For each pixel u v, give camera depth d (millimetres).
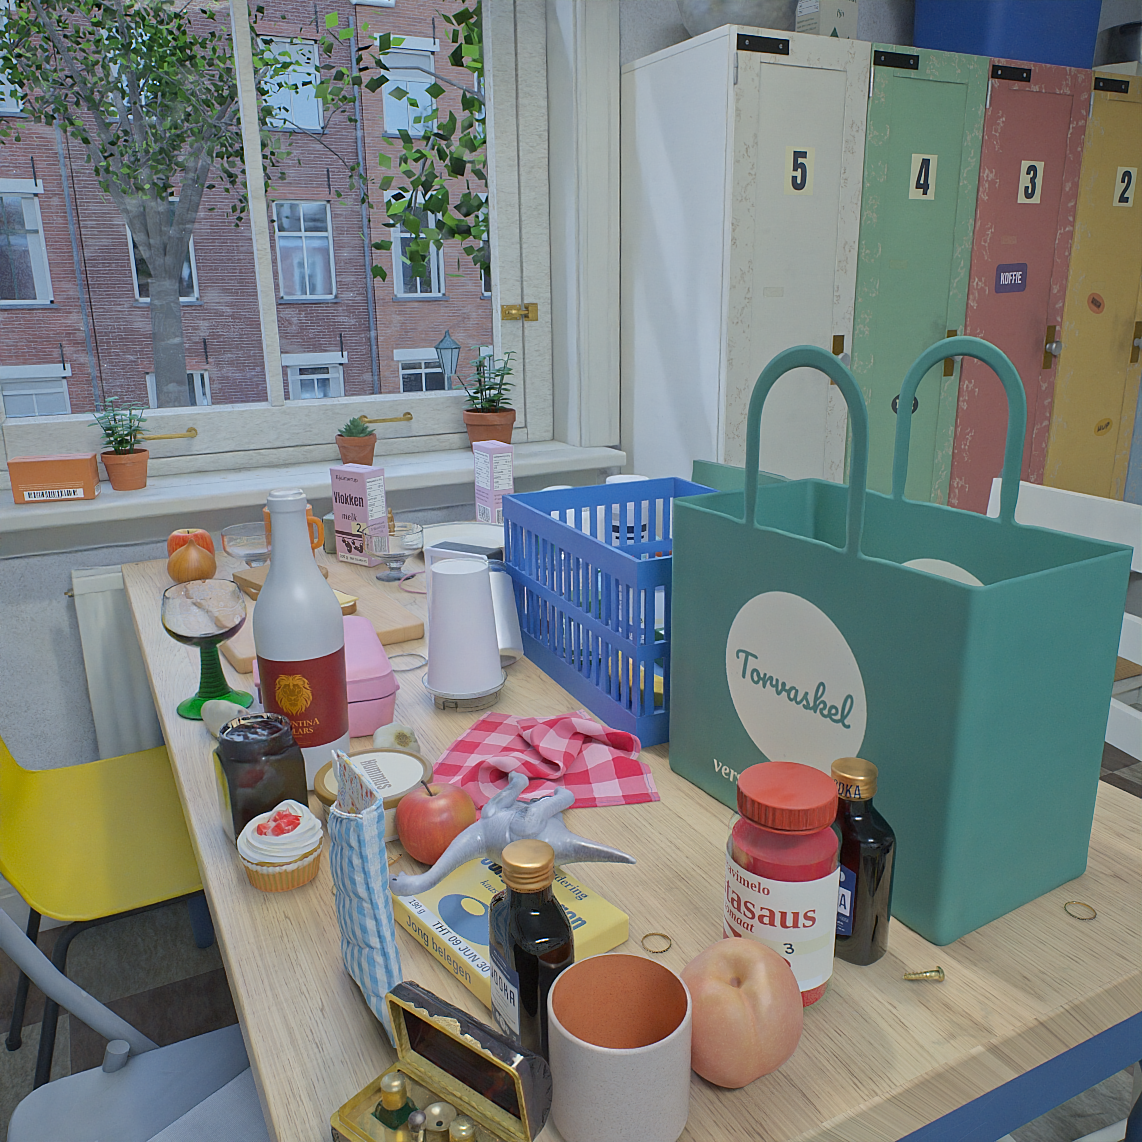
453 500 2132
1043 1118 1484
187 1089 978
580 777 951
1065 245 2233
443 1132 527
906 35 2401
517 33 2088
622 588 991
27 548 1774
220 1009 1732
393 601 1423
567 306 2205
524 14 2085
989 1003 649
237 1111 949
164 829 1466
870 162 1928
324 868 810
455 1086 549
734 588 838
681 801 907
